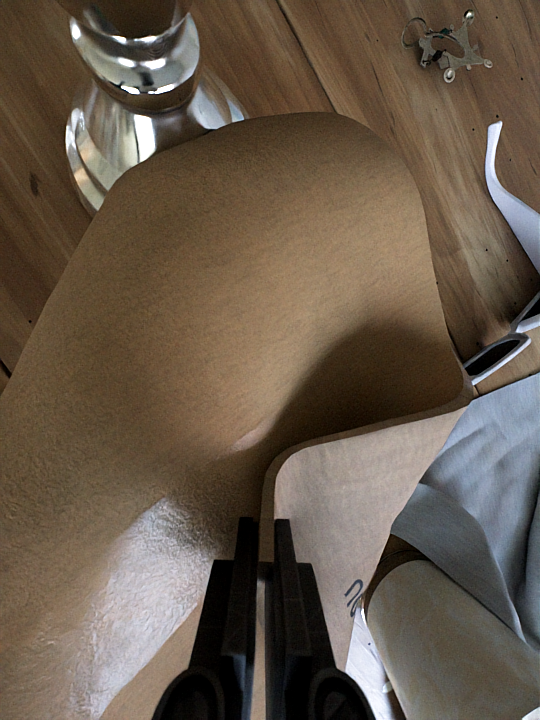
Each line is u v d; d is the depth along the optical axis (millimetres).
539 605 172
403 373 103
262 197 69
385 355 102
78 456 59
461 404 74
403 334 99
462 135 171
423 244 87
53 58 123
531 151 183
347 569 91
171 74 72
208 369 67
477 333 177
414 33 162
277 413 84
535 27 181
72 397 60
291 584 57
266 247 69
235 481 82
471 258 175
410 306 95
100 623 63
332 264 77
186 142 82
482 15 171
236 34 140
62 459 58
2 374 123
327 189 74
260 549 62
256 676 93
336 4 151
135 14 54
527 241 177
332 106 154
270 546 62
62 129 125
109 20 55
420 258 89
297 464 81
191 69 74
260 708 97
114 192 81
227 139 75
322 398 95
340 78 153
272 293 71
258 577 77
